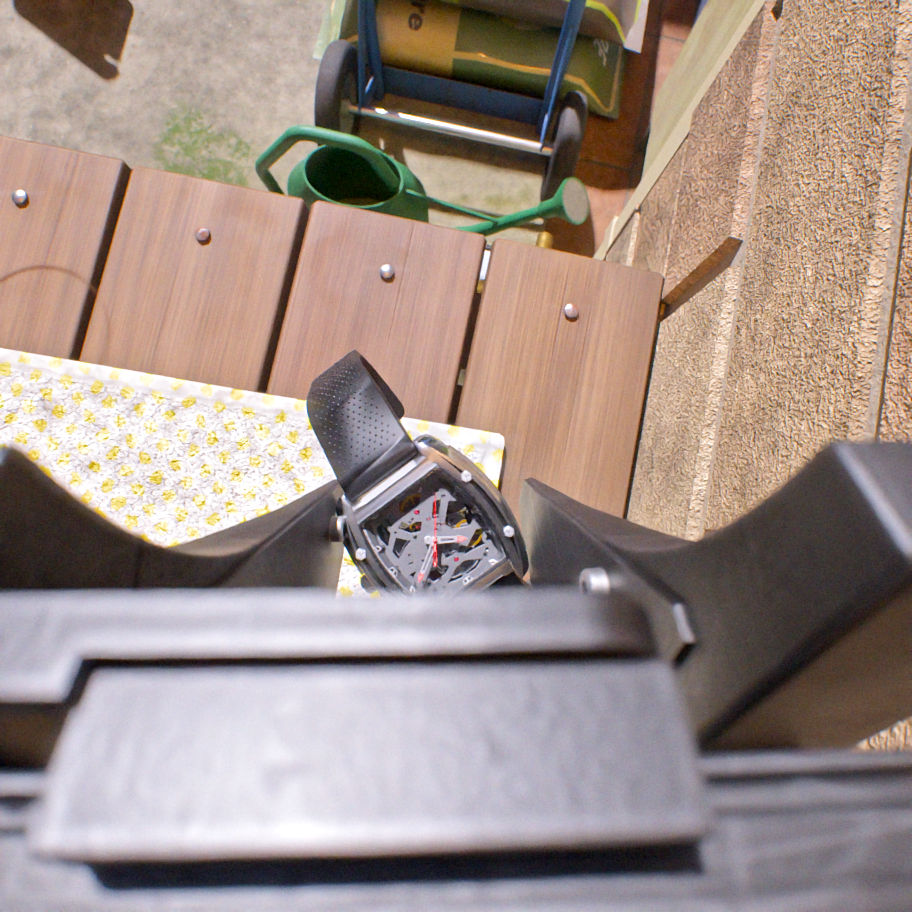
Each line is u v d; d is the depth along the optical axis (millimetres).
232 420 292
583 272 312
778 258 199
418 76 1075
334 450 138
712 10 833
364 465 133
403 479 131
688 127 382
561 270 311
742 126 248
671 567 66
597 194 1140
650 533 92
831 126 181
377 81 1078
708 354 240
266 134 1122
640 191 480
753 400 197
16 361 290
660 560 68
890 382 136
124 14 1131
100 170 305
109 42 1124
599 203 1138
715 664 57
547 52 1048
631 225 424
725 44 748
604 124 1153
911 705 53
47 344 296
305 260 306
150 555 55
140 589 53
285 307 314
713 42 799
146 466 288
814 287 174
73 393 290
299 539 104
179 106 1119
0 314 297
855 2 181
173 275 302
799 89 207
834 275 165
